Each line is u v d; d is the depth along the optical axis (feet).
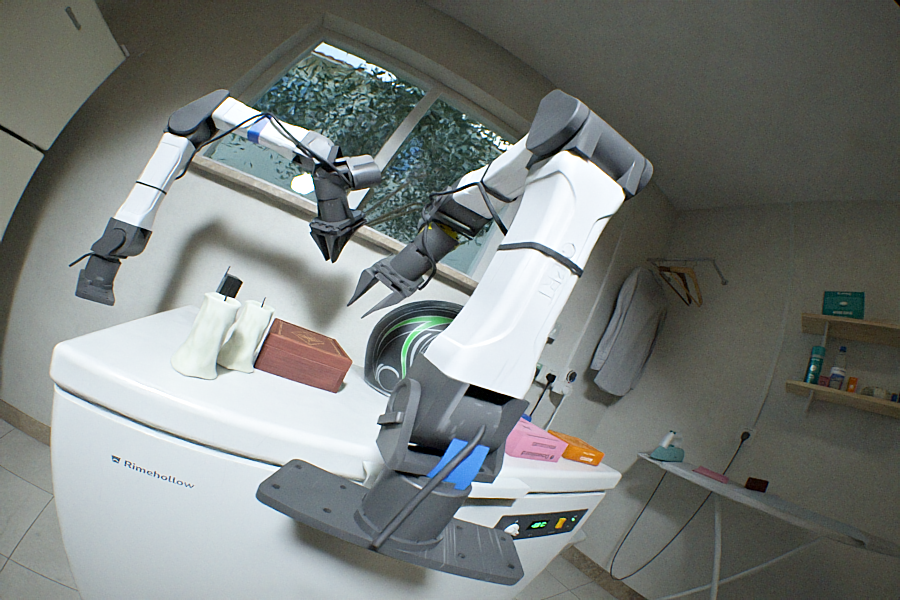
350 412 1.455
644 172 0.662
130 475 0.759
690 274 4.096
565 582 3.284
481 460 0.645
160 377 0.877
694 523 2.861
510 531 1.473
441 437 0.625
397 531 0.550
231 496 0.924
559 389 4.225
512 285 0.633
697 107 2.928
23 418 1.738
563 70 3.521
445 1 2.777
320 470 0.766
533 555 1.723
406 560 0.528
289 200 2.678
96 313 2.196
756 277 3.728
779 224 3.477
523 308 0.631
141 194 1.275
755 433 2.799
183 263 2.533
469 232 1.532
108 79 1.676
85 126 1.741
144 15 1.513
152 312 2.460
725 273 4.284
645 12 1.853
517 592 1.809
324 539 1.091
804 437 2.207
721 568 2.060
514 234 0.722
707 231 4.840
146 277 2.393
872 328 1.560
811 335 2.643
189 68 2.079
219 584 0.901
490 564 0.554
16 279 1.683
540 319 0.646
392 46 3.006
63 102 1.038
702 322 4.400
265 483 0.598
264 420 0.983
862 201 1.957
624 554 3.359
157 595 0.753
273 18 2.251
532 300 0.632
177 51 1.938
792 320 2.986
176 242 2.473
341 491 0.701
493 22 2.995
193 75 2.127
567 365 4.570
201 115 1.266
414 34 2.958
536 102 3.810
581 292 4.525
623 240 4.828
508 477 1.414
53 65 0.673
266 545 0.989
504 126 4.020
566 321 4.471
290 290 2.988
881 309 1.655
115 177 2.068
